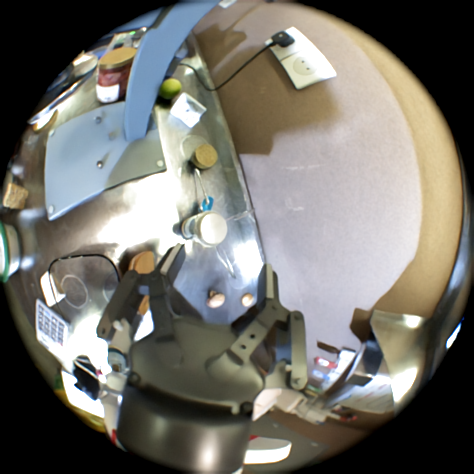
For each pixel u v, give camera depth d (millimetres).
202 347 67
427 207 78
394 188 123
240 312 420
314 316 347
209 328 77
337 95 119
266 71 169
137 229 243
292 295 390
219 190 352
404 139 74
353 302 239
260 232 397
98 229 192
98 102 123
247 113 262
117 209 214
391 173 118
